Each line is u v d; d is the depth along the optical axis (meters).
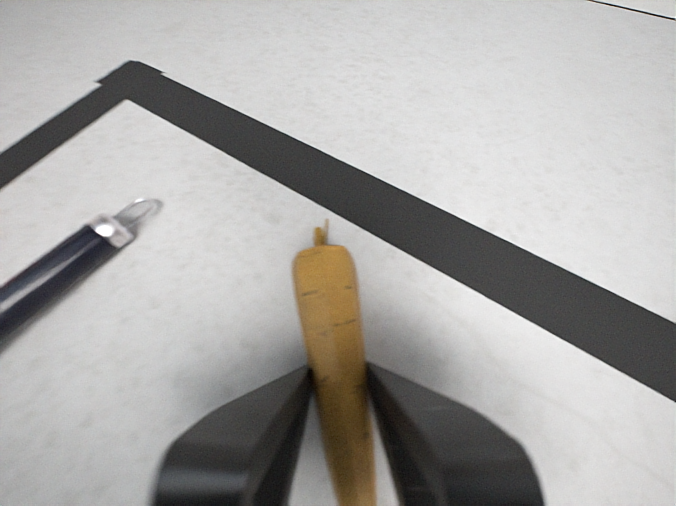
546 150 0.196
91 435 0.131
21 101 0.250
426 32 0.268
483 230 0.170
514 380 0.133
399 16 0.284
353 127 0.215
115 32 0.297
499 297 0.151
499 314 0.147
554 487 0.115
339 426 0.110
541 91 0.224
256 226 0.179
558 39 0.254
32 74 0.269
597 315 0.145
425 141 0.205
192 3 0.317
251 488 0.060
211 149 0.211
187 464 0.059
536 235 0.167
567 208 0.174
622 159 0.189
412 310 0.150
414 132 0.209
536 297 0.150
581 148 0.195
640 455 0.118
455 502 0.054
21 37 0.303
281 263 0.166
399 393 0.091
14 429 0.133
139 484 0.122
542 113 0.212
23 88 0.259
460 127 0.210
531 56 0.245
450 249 0.165
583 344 0.139
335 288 0.127
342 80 0.241
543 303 0.149
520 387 0.132
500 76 0.234
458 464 0.057
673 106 0.210
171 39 0.284
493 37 0.260
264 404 0.084
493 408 0.129
